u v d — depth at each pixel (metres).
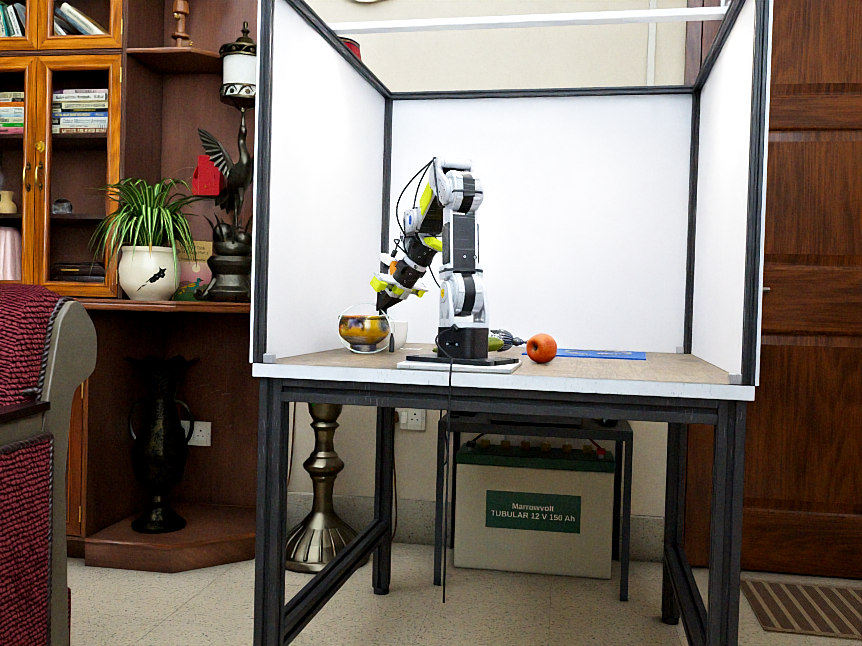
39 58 2.829
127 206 2.668
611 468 2.571
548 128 2.327
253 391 2.992
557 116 2.321
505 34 2.831
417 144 2.403
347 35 2.921
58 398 1.575
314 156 1.825
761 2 1.343
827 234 2.640
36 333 1.537
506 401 1.453
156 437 2.638
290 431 2.982
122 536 2.594
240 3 2.974
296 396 1.522
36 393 1.522
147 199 2.594
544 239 2.334
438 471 2.480
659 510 2.775
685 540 2.726
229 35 2.982
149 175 2.952
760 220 1.345
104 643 2.010
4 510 1.406
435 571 2.487
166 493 2.699
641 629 2.192
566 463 2.593
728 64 1.749
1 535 1.401
